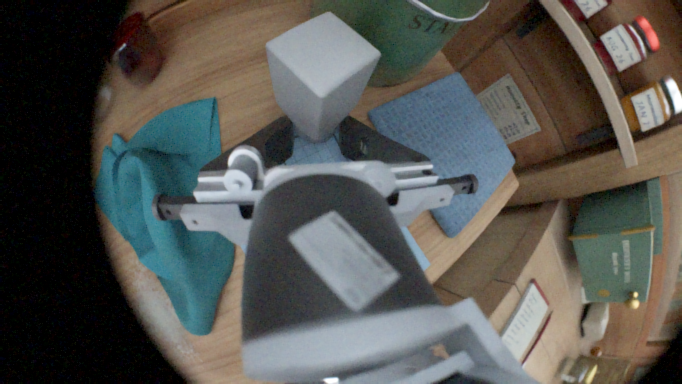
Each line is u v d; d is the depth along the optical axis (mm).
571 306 321
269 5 173
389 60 168
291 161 149
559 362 255
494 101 460
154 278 54
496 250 381
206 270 76
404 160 109
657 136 172
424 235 187
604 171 273
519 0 267
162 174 71
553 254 316
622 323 288
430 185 107
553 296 289
